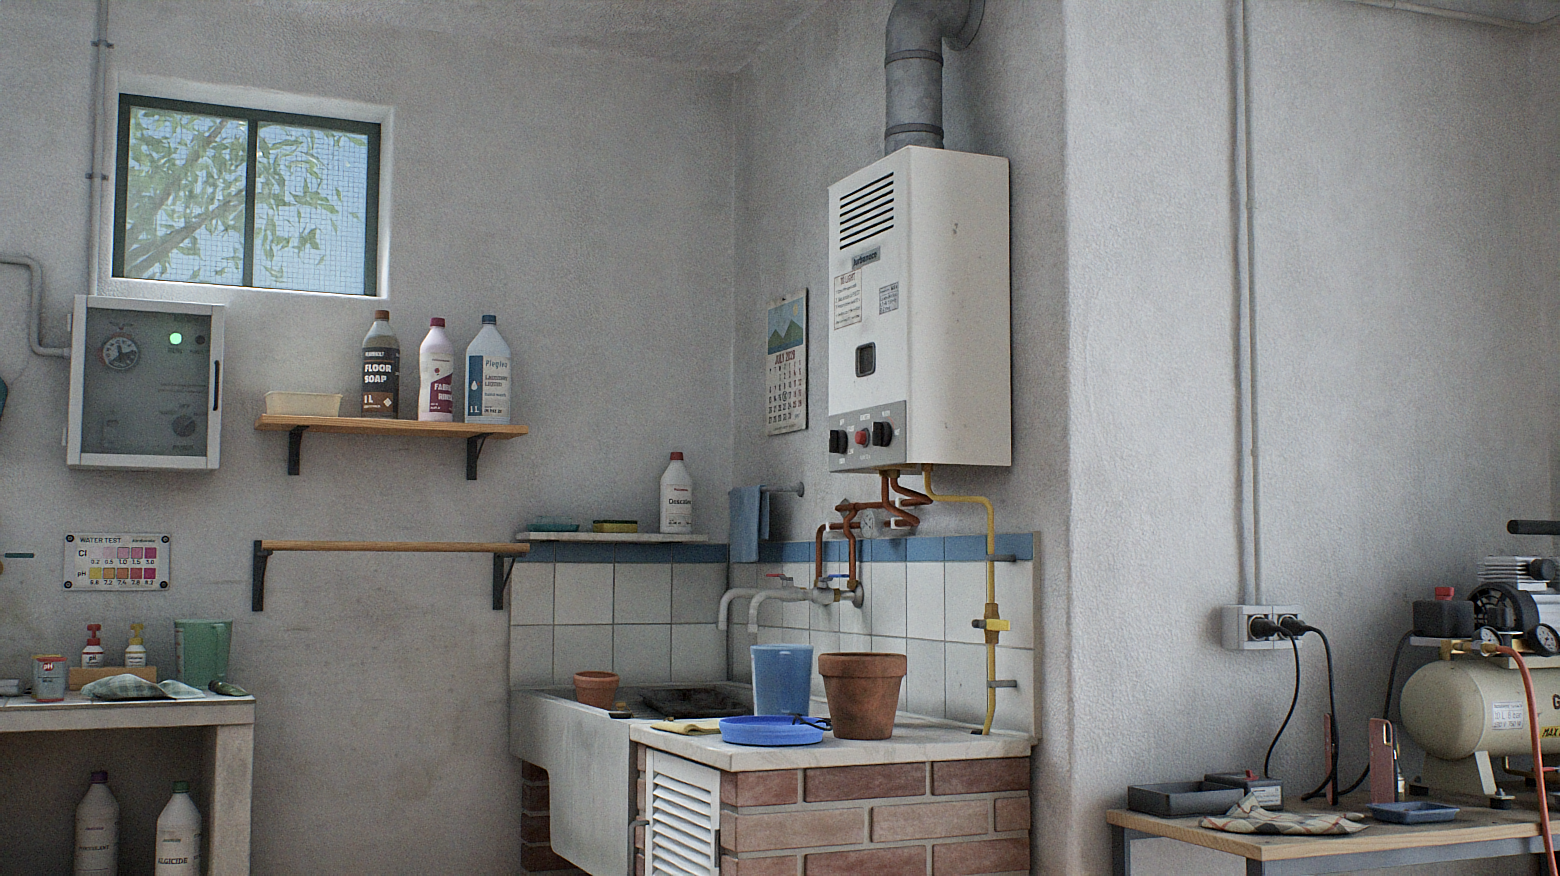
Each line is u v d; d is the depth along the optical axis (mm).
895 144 2892
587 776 3111
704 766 2572
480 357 3629
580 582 3797
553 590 3770
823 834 2492
